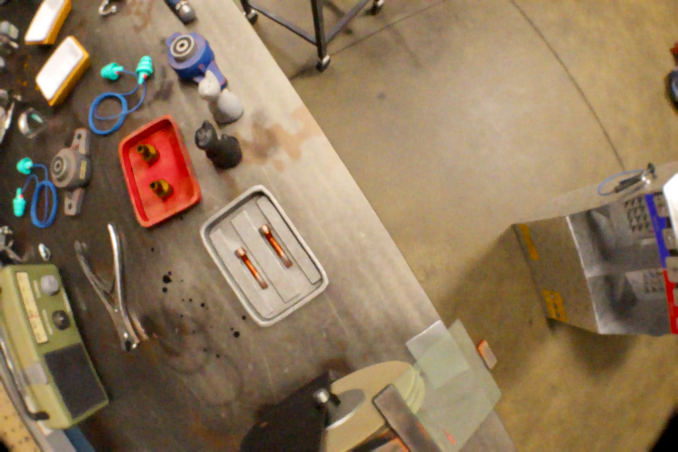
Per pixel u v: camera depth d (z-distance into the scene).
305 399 0.398
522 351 1.351
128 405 0.516
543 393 1.319
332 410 0.342
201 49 0.528
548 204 1.366
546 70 1.486
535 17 1.521
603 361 1.316
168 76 0.579
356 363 0.517
